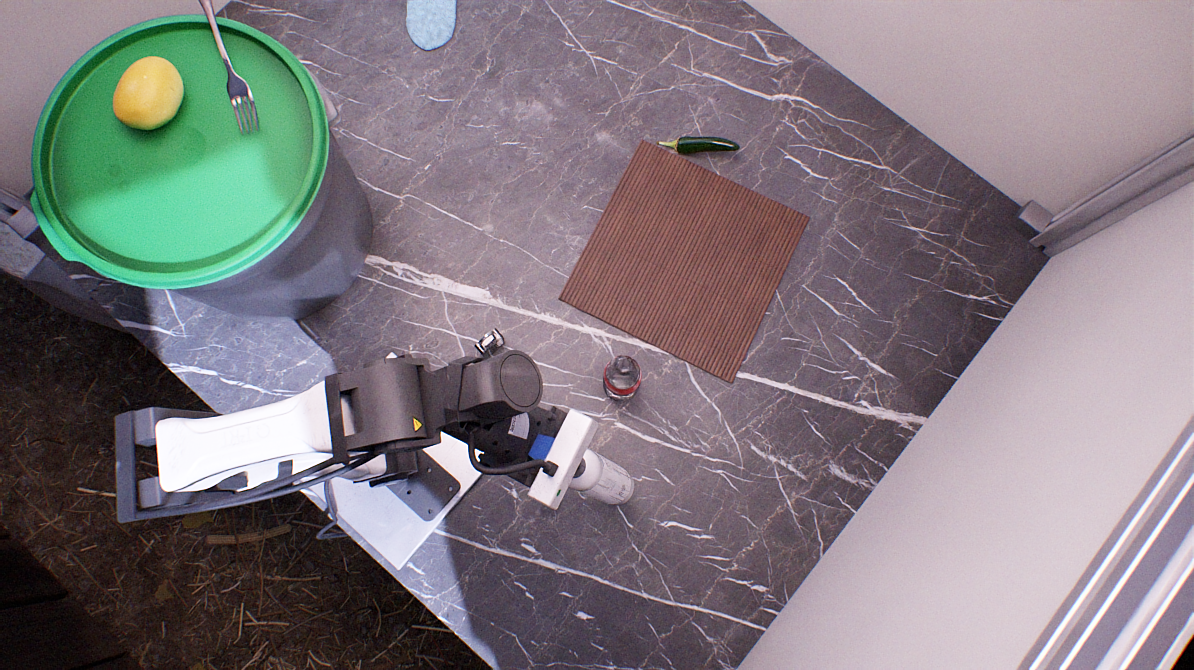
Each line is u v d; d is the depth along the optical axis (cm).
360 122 128.5
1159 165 96.4
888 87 125.5
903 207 126.0
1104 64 95.6
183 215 93.2
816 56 131.3
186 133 95.3
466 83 130.0
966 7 103.0
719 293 122.6
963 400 110.5
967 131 121.0
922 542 86.8
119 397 200.4
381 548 113.7
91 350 202.8
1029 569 63.9
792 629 103.3
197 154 94.7
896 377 120.5
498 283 123.1
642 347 121.2
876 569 92.9
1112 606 45.4
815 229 125.2
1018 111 110.9
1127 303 85.5
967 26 105.3
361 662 187.9
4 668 151.8
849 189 126.6
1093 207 109.5
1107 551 48.8
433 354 120.8
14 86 112.0
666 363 120.7
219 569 192.0
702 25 132.4
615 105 129.3
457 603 113.5
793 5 125.6
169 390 200.8
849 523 115.2
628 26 132.3
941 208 126.0
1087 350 85.7
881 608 83.6
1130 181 101.4
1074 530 62.3
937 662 65.9
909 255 124.4
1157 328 75.1
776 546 115.3
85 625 182.5
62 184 94.1
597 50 131.3
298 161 94.8
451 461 116.3
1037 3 95.4
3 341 203.1
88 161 94.7
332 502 115.0
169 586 191.2
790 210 125.4
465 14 132.6
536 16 132.6
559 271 123.6
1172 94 92.6
